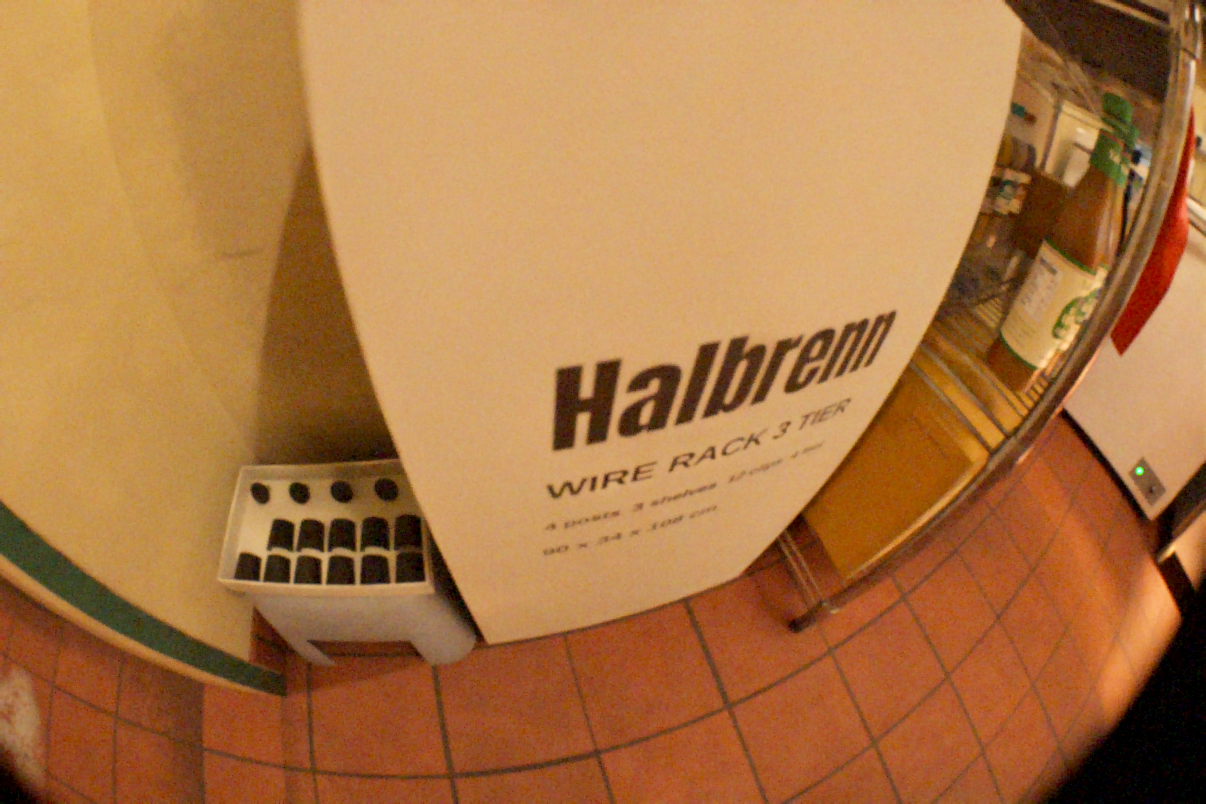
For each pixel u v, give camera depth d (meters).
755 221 0.169
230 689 0.347
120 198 0.311
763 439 0.281
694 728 0.364
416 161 0.128
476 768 0.326
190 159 0.327
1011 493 0.540
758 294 0.193
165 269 0.377
